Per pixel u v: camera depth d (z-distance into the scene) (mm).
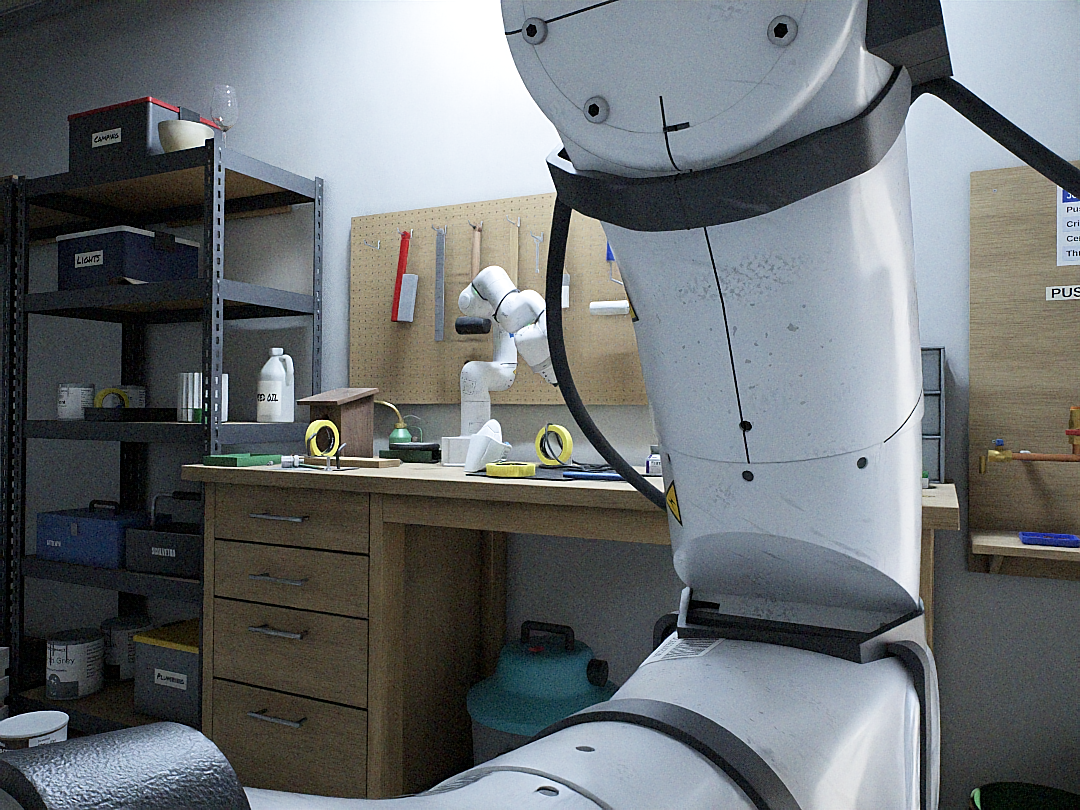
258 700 2041
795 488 256
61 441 3355
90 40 3301
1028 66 1837
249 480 2008
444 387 2493
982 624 1865
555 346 313
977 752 1867
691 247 234
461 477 1815
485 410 2180
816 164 205
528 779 149
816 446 250
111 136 2629
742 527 267
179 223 3029
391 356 2583
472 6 2494
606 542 2278
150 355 3121
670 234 235
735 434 257
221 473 2050
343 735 1920
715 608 346
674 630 310
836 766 209
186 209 3003
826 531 258
